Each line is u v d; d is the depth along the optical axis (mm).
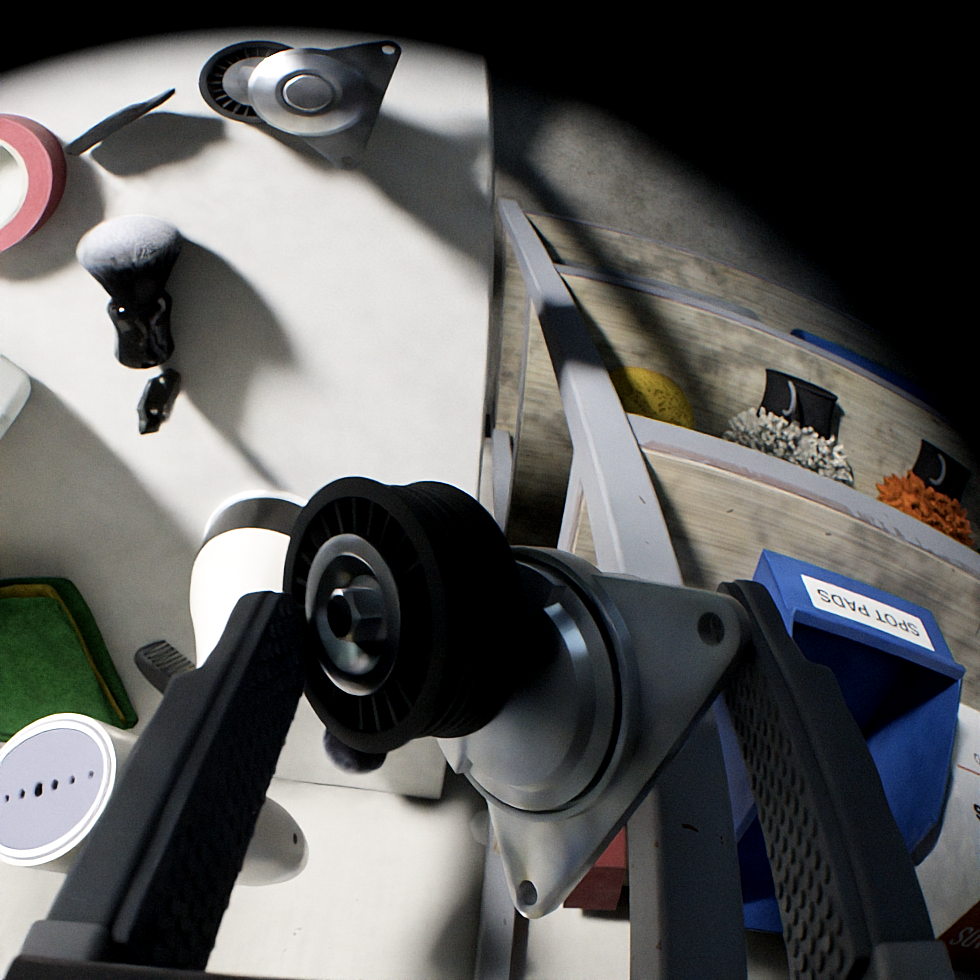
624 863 569
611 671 130
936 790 315
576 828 155
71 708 683
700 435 328
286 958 690
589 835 152
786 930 95
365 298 342
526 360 615
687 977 177
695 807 203
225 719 131
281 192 286
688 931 184
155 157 269
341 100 187
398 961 679
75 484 505
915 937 65
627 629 129
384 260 316
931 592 300
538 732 147
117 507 520
